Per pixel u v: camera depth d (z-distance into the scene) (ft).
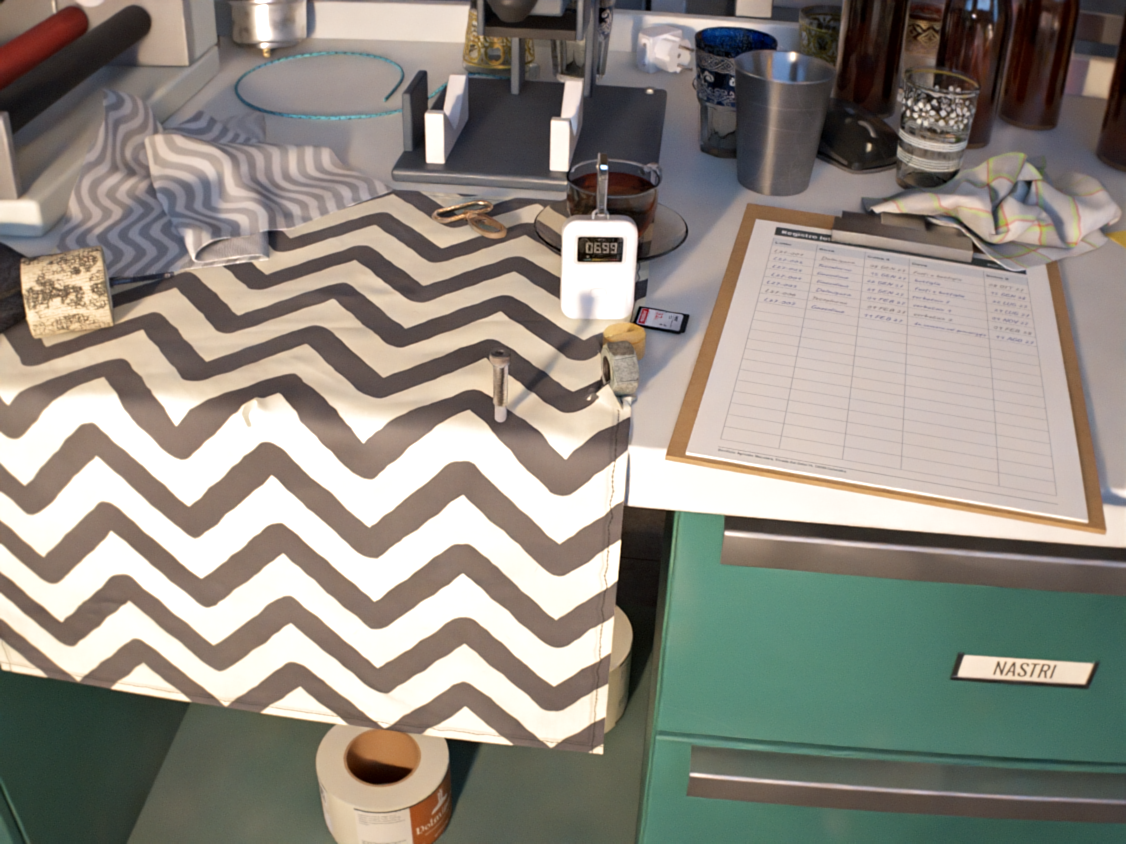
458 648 2.382
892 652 2.391
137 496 2.271
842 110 3.201
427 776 4.033
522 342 2.370
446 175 2.971
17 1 3.402
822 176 3.107
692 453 2.059
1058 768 2.532
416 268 2.619
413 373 2.269
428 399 2.194
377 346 2.348
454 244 2.718
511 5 2.510
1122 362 2.372
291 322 2.419
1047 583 2.139
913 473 2.022
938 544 2.139
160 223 2.788
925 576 2.163
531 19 2.935
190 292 2.519
